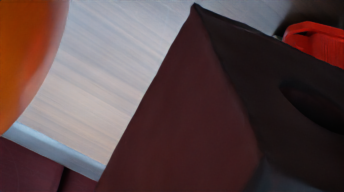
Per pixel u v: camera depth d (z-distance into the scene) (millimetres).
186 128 86
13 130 230
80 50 177
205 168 76
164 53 173
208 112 81
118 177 108
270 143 66
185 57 97
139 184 97
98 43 173
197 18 97
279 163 63
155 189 89
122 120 211
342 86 103
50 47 97
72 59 182
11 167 725
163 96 100
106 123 215
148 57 175
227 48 90
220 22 102
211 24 98
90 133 223
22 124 227
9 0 78
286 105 80
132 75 185
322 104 93
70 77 191
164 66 105
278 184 61
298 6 147
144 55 175
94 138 227
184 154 84
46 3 87
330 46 141
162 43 169
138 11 158
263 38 107
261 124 69
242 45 95
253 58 92
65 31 170
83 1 157
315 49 140
